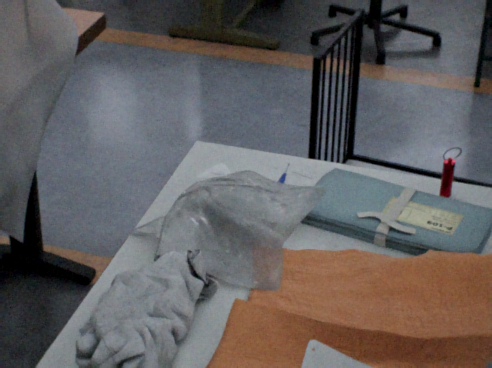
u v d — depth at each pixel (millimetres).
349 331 1166
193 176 1538
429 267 1283
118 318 1155
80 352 1140
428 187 1516
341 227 1404
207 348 1207
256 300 1278
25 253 2765
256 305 1202
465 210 1422
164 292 1216
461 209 1425
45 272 2770
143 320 1152
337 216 1407
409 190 1460
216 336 1225
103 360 1123
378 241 1381
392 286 1283
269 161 1578
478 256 1283
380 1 4085
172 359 1162
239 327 1198
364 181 1483
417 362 1168
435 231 1379
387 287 1284
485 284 1272
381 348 1168
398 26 4119
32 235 2721
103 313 1151
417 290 1275
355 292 1293
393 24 4122
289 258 1357
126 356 1103
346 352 1173
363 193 1455
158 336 1144
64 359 1189
